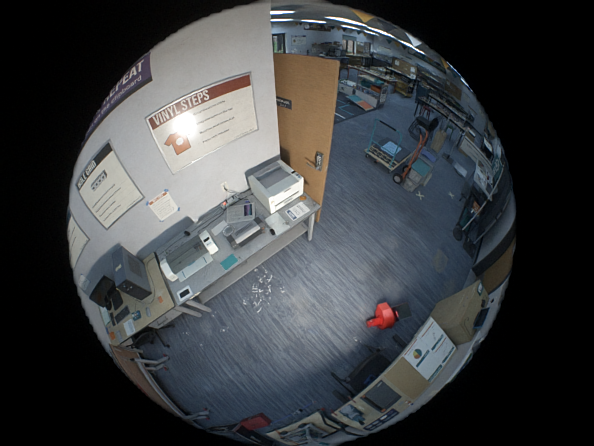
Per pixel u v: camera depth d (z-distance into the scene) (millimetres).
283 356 1868
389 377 1094
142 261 1695
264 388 1645
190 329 1998
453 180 3303
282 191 1824
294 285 2320
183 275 1582
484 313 933
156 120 1004
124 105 709
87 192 813
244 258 1727
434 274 2277
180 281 1551
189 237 1848
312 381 1691
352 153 3613
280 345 1939
